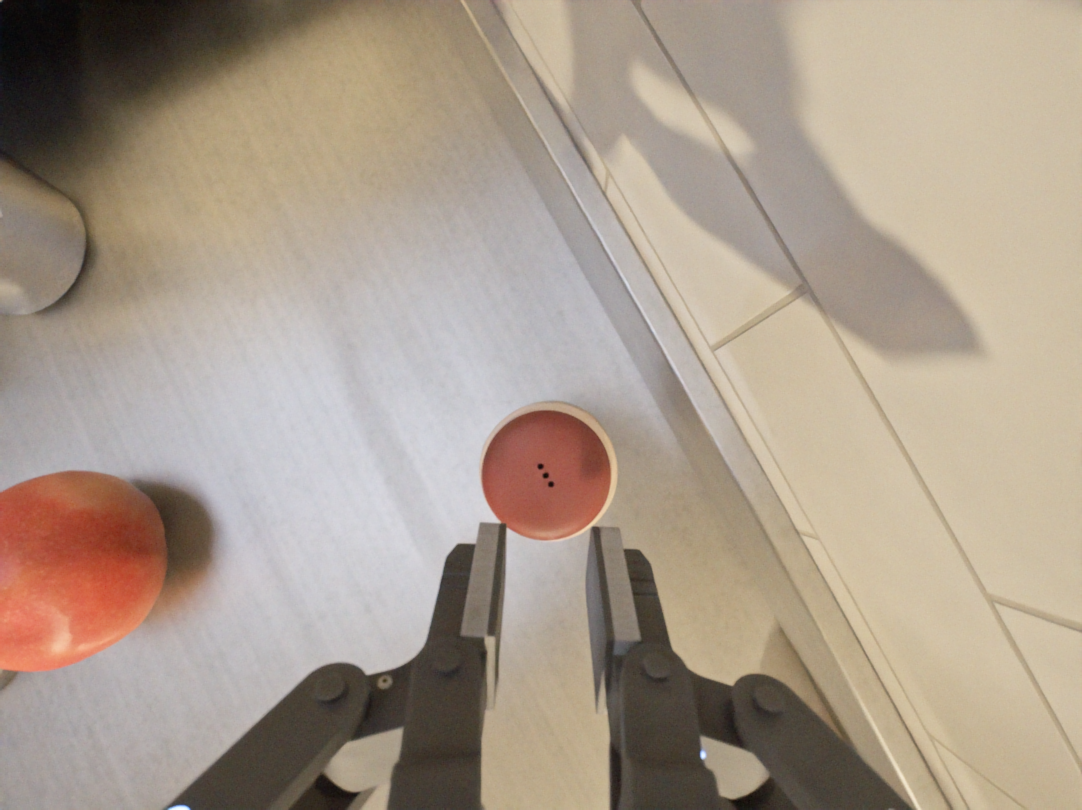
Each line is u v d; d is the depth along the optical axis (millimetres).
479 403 267
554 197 243
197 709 259
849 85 79
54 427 270
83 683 260
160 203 278
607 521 262
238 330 272
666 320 208
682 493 262
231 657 260
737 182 121
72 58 285
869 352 108
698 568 259
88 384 271
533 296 271
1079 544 82
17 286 248
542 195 265
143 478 267
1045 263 65
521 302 270
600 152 194
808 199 102
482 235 273
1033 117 58
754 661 256
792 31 84
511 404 267
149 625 262
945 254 79
